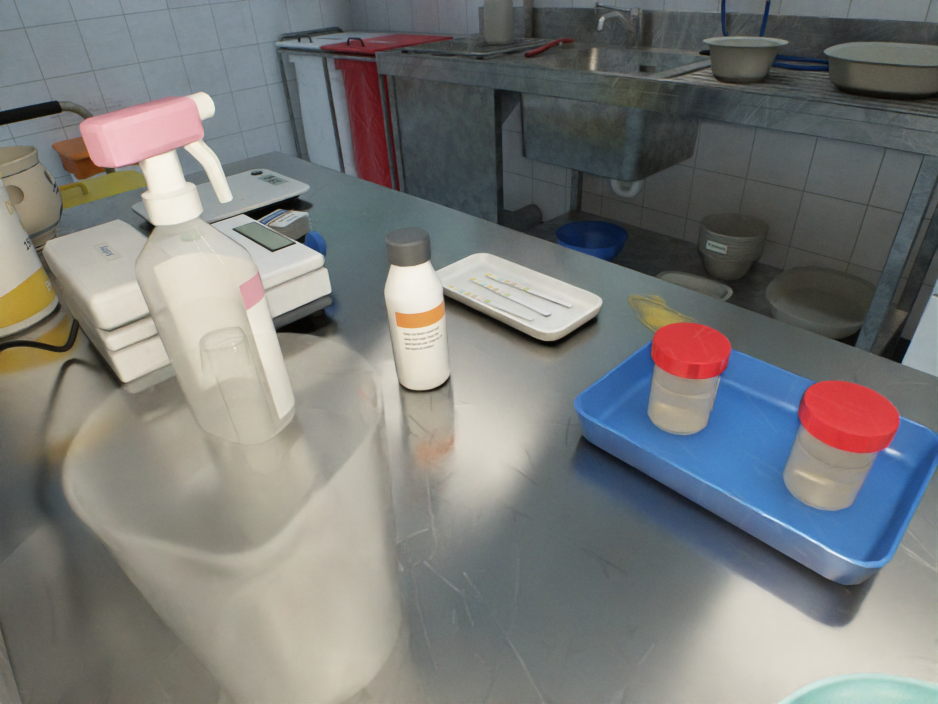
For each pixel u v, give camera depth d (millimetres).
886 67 1204
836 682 242
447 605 312
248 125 3046
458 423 433
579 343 513
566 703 266
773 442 395
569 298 569
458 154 2228
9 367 529
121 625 309
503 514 361
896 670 267
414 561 336
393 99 2354
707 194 2159
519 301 569
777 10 1732
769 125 1349
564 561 331
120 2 2447
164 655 294
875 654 275
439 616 306
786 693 263
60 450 430
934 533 329
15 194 801
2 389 500
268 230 591
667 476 359
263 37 2922
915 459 365
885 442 309
